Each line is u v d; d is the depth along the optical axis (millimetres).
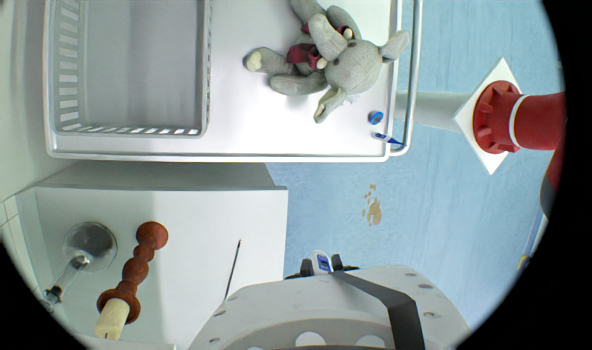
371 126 605
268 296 106
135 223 576
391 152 651
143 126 514
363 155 609
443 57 1648
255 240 628
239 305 102
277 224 632
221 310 101
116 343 207
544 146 483
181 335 632
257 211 619
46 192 533
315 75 471
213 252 615
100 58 491
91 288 577
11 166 467
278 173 1564
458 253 1905
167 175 694
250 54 500
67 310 573
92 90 496
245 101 551
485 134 620
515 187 1930
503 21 1703
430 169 1741
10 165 464
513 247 2049
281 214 630
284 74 505
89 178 625
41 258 521
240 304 103
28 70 517
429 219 1799
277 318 54
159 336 623
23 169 507
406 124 638
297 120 575
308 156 582
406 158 1696
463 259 1927
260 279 645
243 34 533
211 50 527
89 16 477
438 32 1620
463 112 622
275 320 53
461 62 1677
